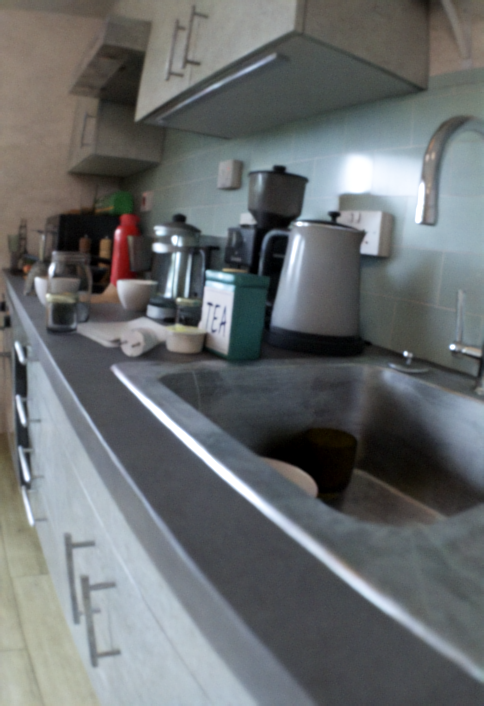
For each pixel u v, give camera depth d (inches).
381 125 35.55
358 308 32.54
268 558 9.24
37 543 60.96
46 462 39.15
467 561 9.52
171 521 10.25
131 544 17.59
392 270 35.68
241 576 8.55
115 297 50.64
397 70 29.37
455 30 26.93
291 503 11.49
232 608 7.58
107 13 82.16
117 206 80.50
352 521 10.81
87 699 36.17
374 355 33.18
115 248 50.64
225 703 11.26
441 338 31.91
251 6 28.83
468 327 29.93
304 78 33.29
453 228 30.56
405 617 7.38
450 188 30.47
